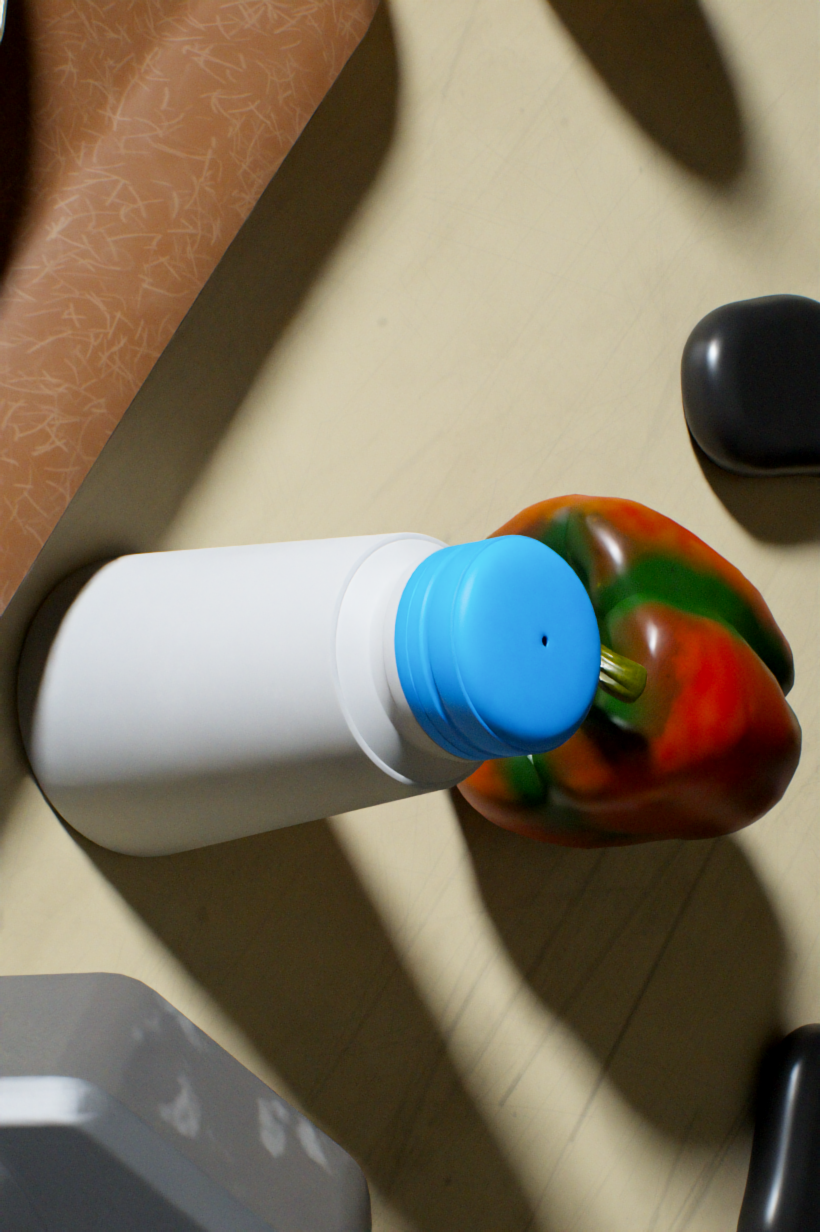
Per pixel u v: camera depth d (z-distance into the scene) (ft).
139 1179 0.448
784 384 2.068
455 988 1.789
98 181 1.549
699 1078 2.003
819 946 2.148
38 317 1.487
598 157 1.994
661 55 2.074
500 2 1.913
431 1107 1.761
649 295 2.031
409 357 1.801
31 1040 0.473
